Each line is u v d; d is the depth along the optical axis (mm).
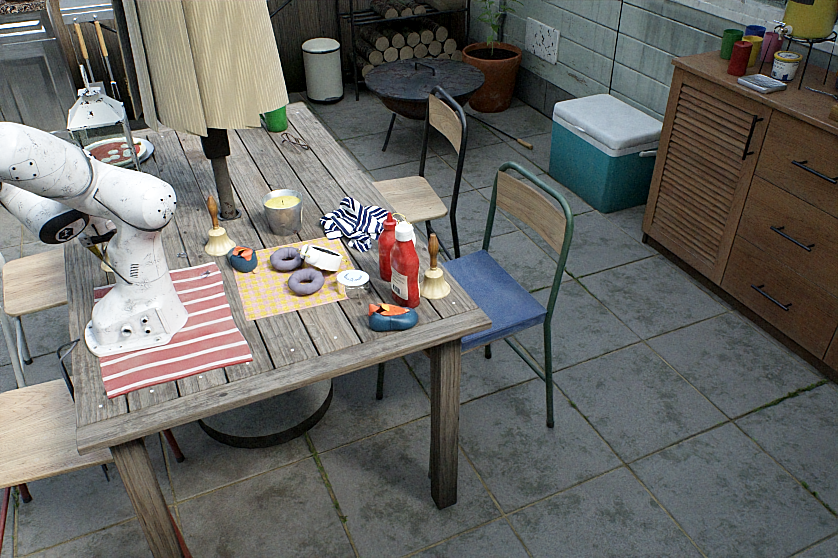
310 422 2314
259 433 2235
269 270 1788
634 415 2362
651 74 3513
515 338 2701
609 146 3262
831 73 2579
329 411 2394
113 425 1362
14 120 3686
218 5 1570
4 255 3220
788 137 2360
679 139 2841
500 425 2333
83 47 3404
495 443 2270
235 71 1654
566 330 2731
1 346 2695
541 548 1957
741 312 2801
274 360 1510
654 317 2791
